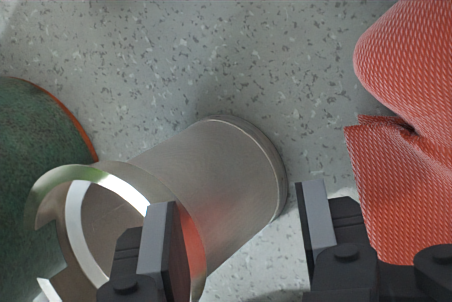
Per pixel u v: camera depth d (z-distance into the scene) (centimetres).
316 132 47.4
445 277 21.1
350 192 47.6
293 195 49.4
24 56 55.6
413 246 45.5
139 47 51.1
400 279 22.3
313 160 48.1
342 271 21.9
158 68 51.0
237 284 53.4
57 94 55.3
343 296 20.1
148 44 50.8
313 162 48.1
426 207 44.5
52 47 54.3
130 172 43.2
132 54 51.5
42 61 55.0
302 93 47.1
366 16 44.0
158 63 50.9
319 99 46.7
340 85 45.9
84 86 54.1
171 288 23.5
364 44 41.0
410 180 44.2
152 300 22.1
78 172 42.9
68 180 43.3
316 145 47.7
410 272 22.5
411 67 39.0
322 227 24.0
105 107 53.8
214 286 54.3
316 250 23.2
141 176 43.1
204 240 44.2
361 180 45.4
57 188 45.0
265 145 48.6
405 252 45.7
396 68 39.6
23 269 50.4
